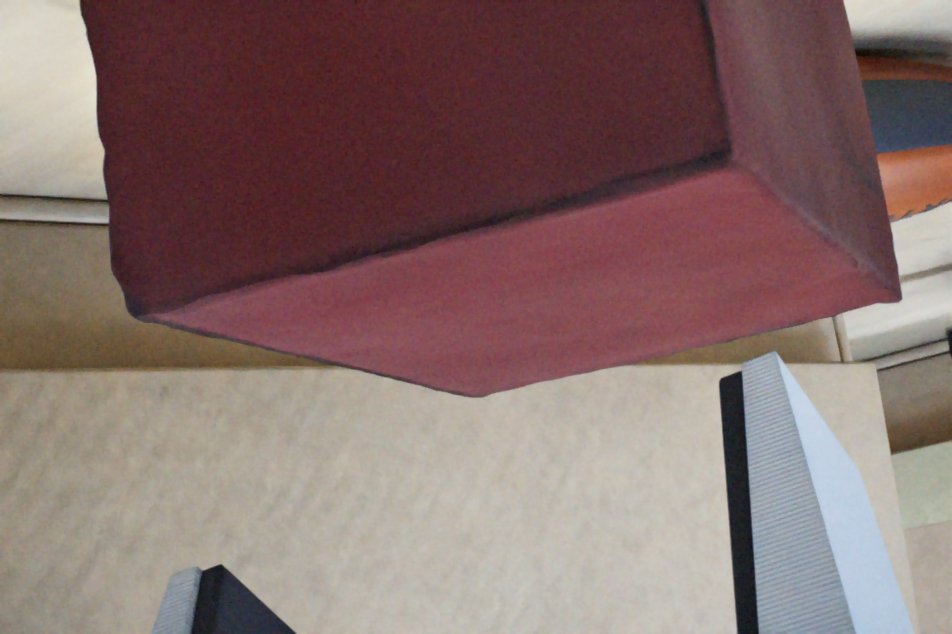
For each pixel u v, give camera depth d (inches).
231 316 6.09
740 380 5.01
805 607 4.36
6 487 10.52
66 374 10.92
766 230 6.23
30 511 10.59
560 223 5.61
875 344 22.69
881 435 15.77
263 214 5.78
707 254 6.40
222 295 5.79
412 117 5.66
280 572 11.58
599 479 13.52
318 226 5.71
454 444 12.71
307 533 11.77
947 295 20.21
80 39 9.20
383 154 5.67
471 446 12.81
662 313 7.29
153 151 5.94
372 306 6.26
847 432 15.48
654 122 5.40
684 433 14.21
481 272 6.04
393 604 12.08
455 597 12.43
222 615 5.54
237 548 11.42
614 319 7.23
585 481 13.43
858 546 4.75
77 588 10.67
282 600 11.54
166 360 11.78
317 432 12.00
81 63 9.51
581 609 13.13
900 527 15.66
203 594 5.58
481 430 12.90
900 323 21.49
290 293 5.92
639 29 5.45
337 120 5.74
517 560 12.85
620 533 13.54
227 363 12.07
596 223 5.69
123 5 6.07
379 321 6.52
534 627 12.81
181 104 5.93
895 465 22.98
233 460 11.54
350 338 6.74
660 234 5.98
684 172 5.36
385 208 5.64
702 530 14.10
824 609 4.33
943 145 11.03
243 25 5.90
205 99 5.91
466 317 6.69
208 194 5.85
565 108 5.49
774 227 6.21
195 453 11.37
